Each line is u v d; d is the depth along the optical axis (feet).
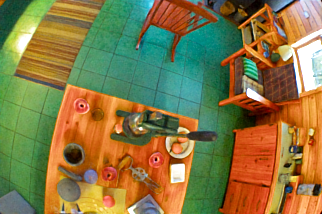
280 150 4.737
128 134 2.571
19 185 4.157
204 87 7.647
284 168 4.714
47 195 2.383
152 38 7.253
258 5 9.287
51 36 5.675
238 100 6.607
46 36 5.591
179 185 3.327
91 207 2.643
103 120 3.094
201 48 8.099
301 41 5.906
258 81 7.188
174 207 3.186
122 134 3.166
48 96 5.319
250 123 8.304
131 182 3.026
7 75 4.719
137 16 7.249
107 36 6.557
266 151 5.362
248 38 8.730
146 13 7.455
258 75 7.289
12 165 4.226
